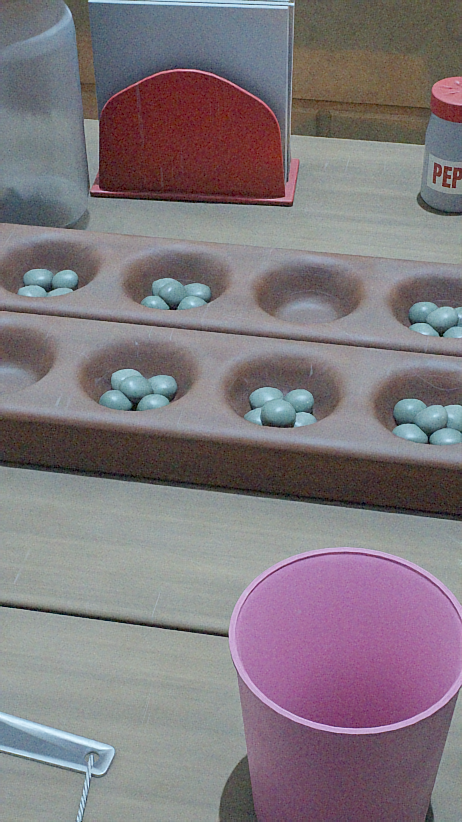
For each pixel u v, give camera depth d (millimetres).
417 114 1495
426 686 474
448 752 512
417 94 1475
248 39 780
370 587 470
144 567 591
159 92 797
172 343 666
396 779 429
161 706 530
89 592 579
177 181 834
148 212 829
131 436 619
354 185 851
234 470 620
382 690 496
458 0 1400
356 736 404
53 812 493
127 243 736
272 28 774
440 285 713
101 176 838
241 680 422
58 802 496
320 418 646
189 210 830
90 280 731
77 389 636
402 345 662
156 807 494
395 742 413
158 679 541
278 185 827
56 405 626
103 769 505
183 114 804
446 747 513
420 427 630
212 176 829
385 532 606
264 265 718
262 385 660
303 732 412
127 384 648
